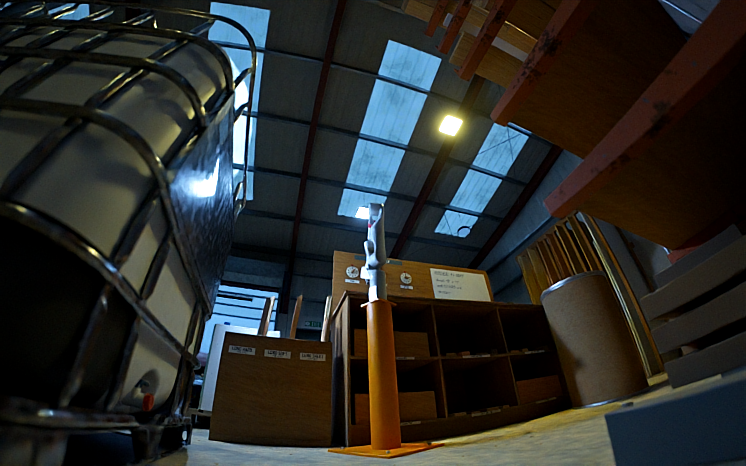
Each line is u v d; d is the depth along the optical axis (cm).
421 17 142.9
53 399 23.2
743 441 13.8
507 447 74.6
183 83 46.7
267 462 71.1
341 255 257.3
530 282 415.5
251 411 121.6
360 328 220.1
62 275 24.3
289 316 601.6
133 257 40.7
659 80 30.5
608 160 41.4
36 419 15.5
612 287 288.3
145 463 41.6
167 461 50.4
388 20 367.6
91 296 29.0
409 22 371.5
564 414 134.3
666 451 22.1
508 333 251.8
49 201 24.3
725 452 15.2
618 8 48.0
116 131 32.8
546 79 69.1
